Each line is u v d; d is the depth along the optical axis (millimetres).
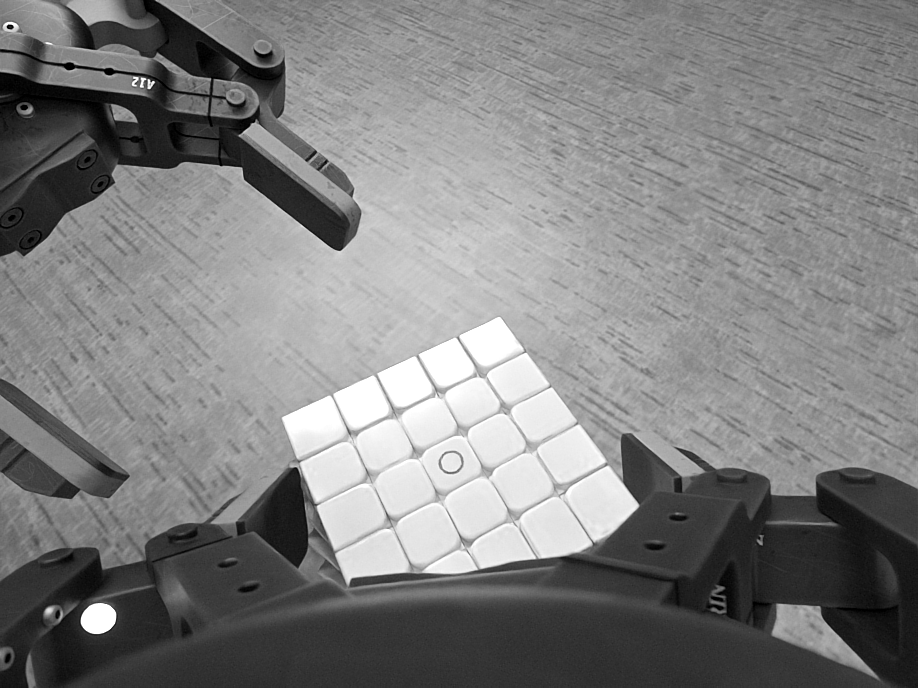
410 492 128
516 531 122
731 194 301
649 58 369
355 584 82
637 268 283
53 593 83
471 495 127
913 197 287
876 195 290
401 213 321
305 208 169
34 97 145
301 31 435
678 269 280
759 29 373
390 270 300
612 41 383
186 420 267
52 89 143
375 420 139
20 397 130
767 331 257
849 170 301
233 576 72
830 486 94
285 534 130
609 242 294
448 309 283
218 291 306
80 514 248
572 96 358
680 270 280
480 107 362
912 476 217
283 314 293
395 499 127
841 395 237
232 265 315
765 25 375
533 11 413
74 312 310
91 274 324
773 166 308
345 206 161
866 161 303
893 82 333
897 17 365
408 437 136
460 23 415
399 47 408
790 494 219
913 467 219
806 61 351
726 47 367
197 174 359
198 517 241
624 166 321
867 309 257
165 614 95
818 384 241
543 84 367
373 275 300
